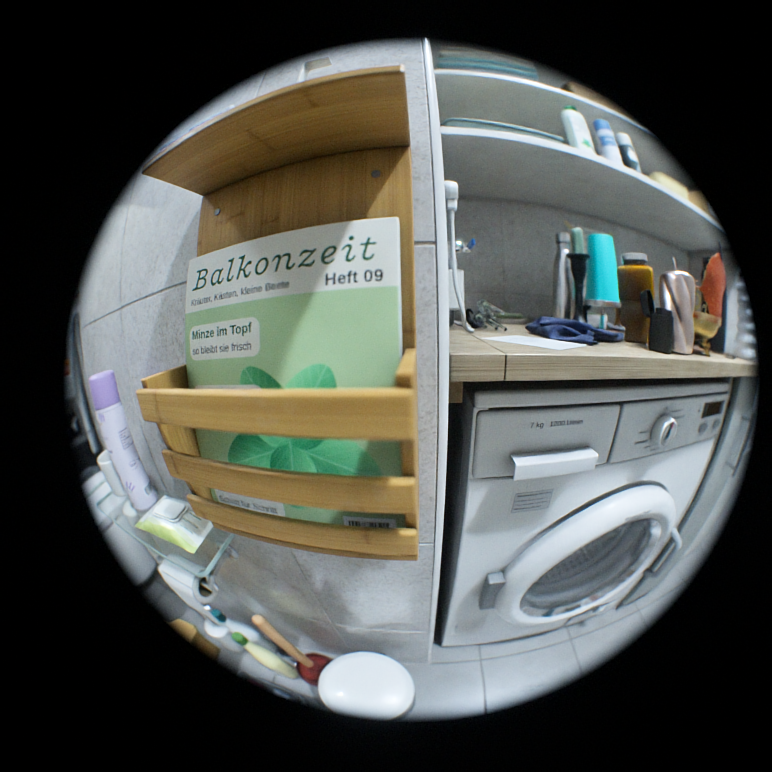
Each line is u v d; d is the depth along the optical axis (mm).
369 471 197
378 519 203
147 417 142
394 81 87
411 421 132
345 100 102
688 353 260
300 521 179
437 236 202
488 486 331
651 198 429
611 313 823
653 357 236
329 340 185
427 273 212
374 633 390
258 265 179
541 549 334
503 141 392
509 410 302
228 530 209
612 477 326
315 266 178
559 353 245
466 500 340
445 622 486
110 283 212
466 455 351
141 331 232
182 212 192
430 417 245
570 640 442
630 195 468
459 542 378
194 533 214
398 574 313
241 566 344
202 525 232
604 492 334
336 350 186
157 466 292
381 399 129
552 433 303
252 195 182
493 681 370
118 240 193
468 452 335
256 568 339
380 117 126
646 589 445
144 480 249
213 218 187
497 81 382
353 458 196
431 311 220
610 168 377
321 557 311
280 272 179
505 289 828
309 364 188
